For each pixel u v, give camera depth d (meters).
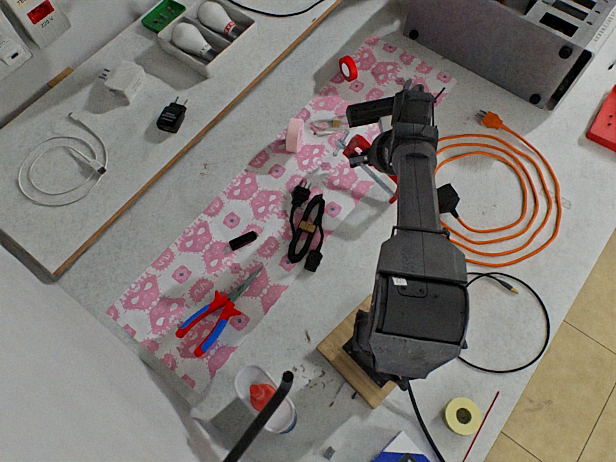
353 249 0.921
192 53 0.910
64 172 0.831
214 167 1.004
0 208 0.804
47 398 0.300
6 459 0.198
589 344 1.602
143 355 0.844
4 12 0.795
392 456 0.740
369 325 0.448
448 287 0.426
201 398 0.812
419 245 0.455
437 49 1.112
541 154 0.994
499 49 1.005
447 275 0.431
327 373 0.826
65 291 0.893
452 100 1.066
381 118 0.758
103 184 0.820
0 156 0.847
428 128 0.612
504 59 1.016
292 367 0.831
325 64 1.116
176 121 0.848
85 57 0.974
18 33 0.834
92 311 0.879
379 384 0.796
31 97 0.926
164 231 0.944
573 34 0.995
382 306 0.416
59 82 0.916
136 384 0.584
